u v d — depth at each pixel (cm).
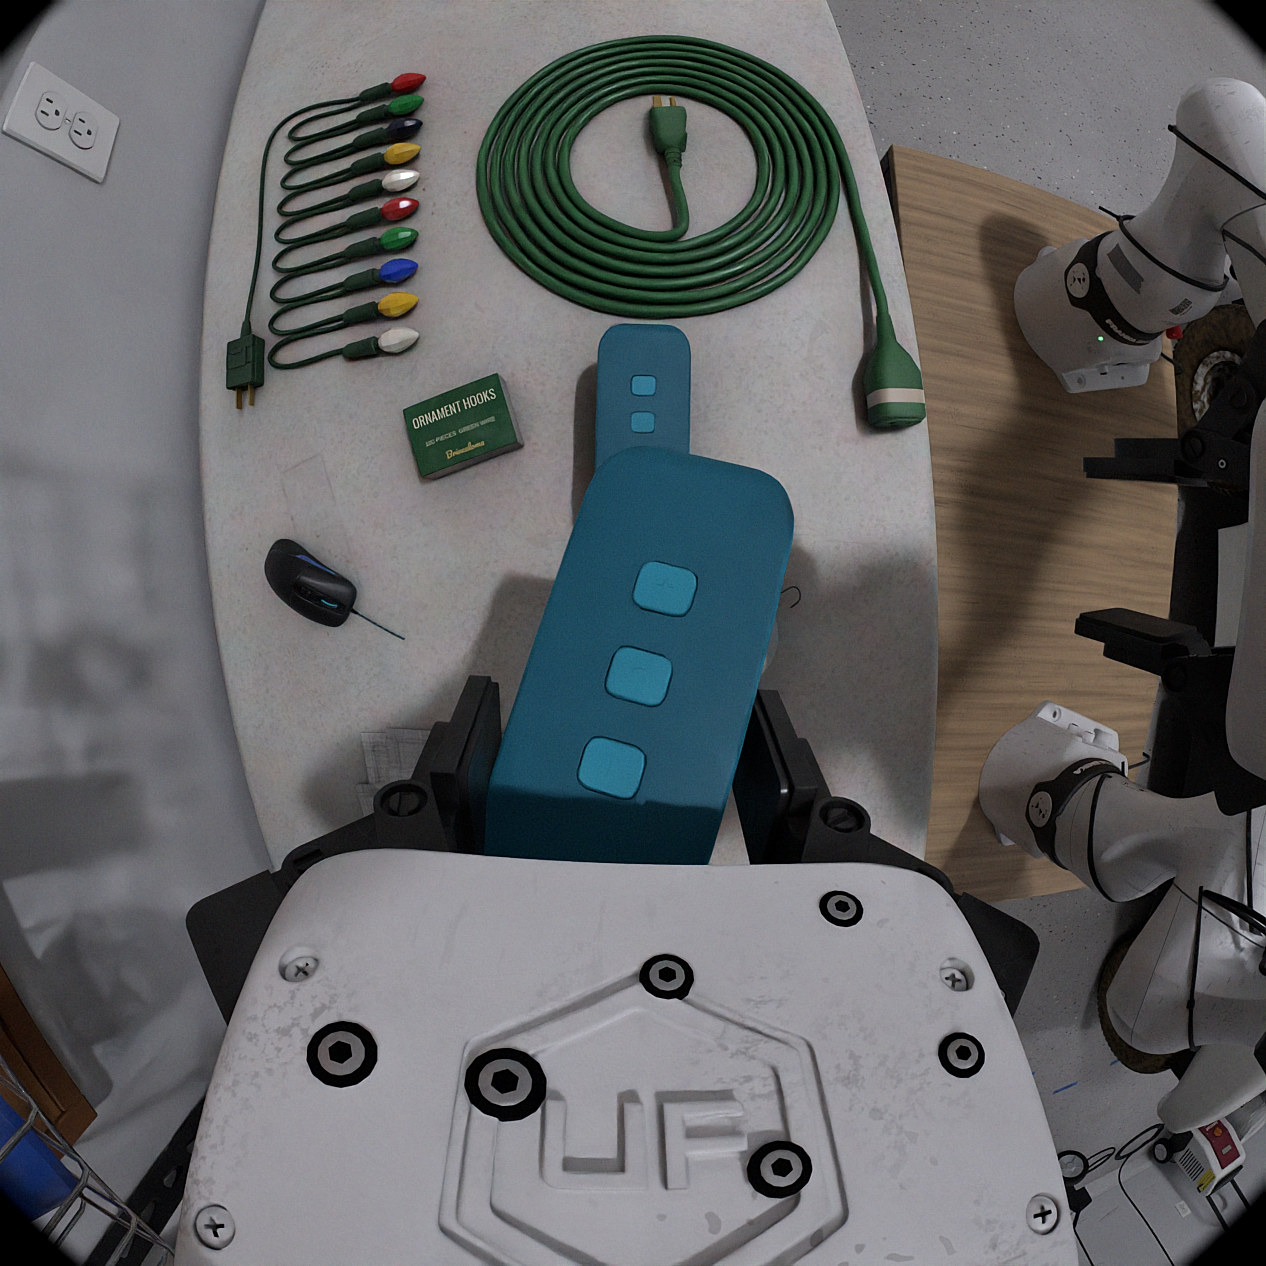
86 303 26.8
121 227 28.1
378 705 42.1
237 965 7.2
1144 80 85.2
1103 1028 116.9
